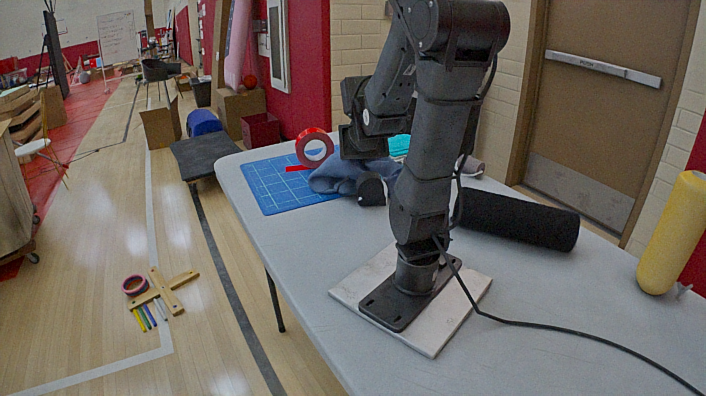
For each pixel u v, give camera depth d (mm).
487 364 392
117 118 4398
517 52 2014
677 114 1267
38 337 1080
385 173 801
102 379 985
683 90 1206
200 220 1998
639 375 339
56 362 997
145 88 6639
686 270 651
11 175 1419
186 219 2004
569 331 419
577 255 578
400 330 431
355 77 582
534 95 2115
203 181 2468
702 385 300
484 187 820
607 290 490
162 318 1302
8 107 2582
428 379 378
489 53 301
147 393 976
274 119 2966
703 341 361
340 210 722
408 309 458
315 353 1216
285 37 2389
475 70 309
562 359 384
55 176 2599
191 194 2288
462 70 305
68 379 946
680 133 1277
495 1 284
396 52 386
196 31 8486
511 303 484
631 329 410
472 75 312
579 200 2062
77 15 19008
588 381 348
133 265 1590
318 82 2180
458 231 656
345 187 768
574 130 1968
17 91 2927
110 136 3611
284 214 706
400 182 432
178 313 1332
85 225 1894
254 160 954
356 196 744
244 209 721
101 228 1874
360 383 375
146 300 1358
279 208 722
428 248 472
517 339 423
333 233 650
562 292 496
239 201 751
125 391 964
